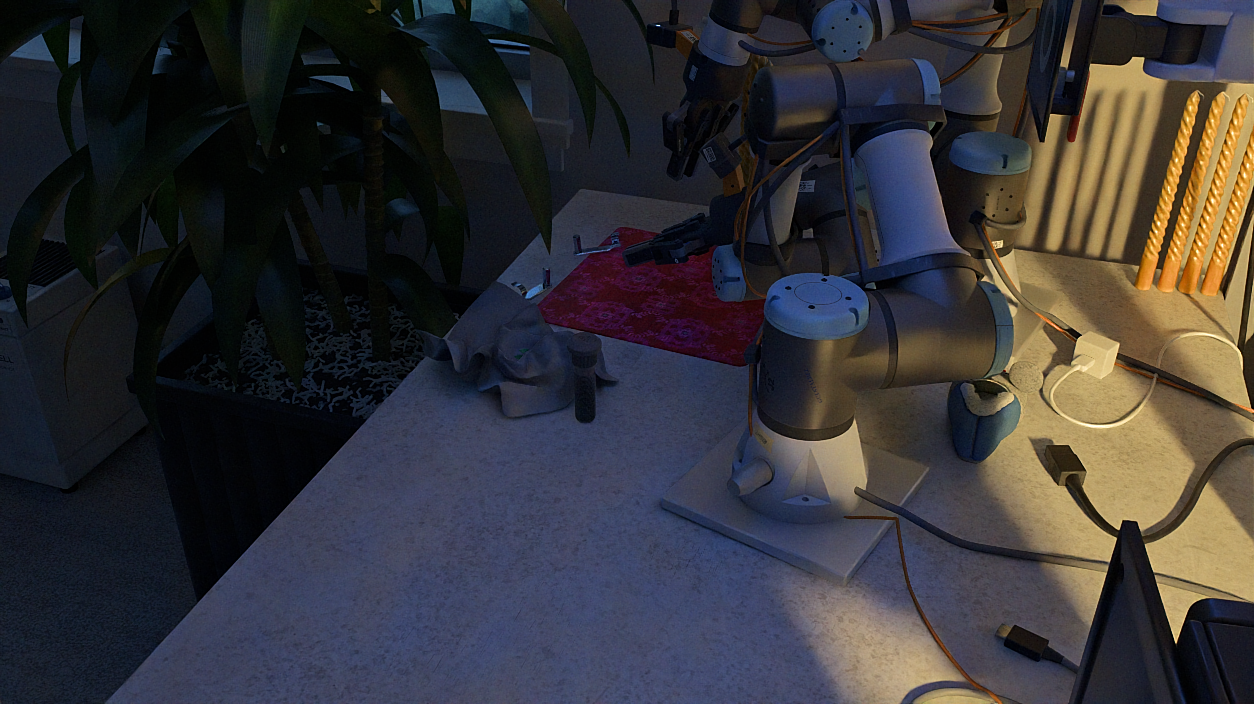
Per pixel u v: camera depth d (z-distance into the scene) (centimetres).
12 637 205.0
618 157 198.3
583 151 199.9
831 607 96.8
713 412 121.9
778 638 93.7
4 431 232.6
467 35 132.5
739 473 101.7
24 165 244.7
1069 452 113.1
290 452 161.6
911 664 91.3
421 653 92.1
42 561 222.3
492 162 207.0
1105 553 102.9
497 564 101.2
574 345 114.6
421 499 109.0
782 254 119.0
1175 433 119.0
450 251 191.3
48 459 232.5
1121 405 123.4
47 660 200.4
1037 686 89.5
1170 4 73.7
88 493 240.5
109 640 204.5
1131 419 121.1
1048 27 77.1
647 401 123.6
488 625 94.8
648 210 166.6
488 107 122.9
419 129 145.0
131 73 122.8
